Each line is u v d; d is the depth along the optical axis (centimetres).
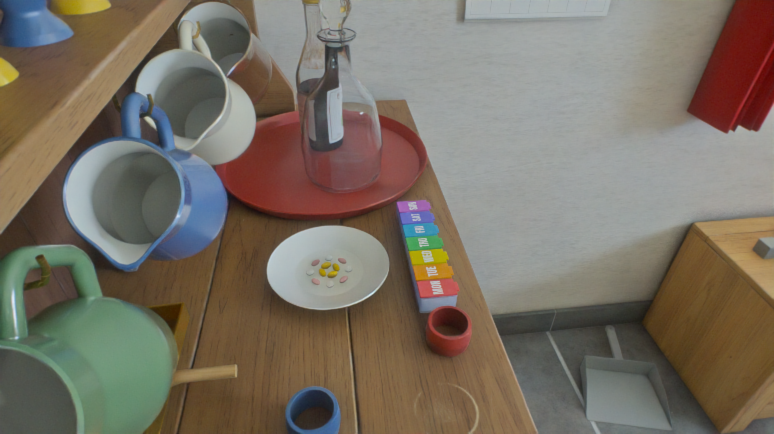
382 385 45.6
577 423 133.7
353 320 51.9
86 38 30.1
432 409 43.6
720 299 128.3
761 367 117.1
